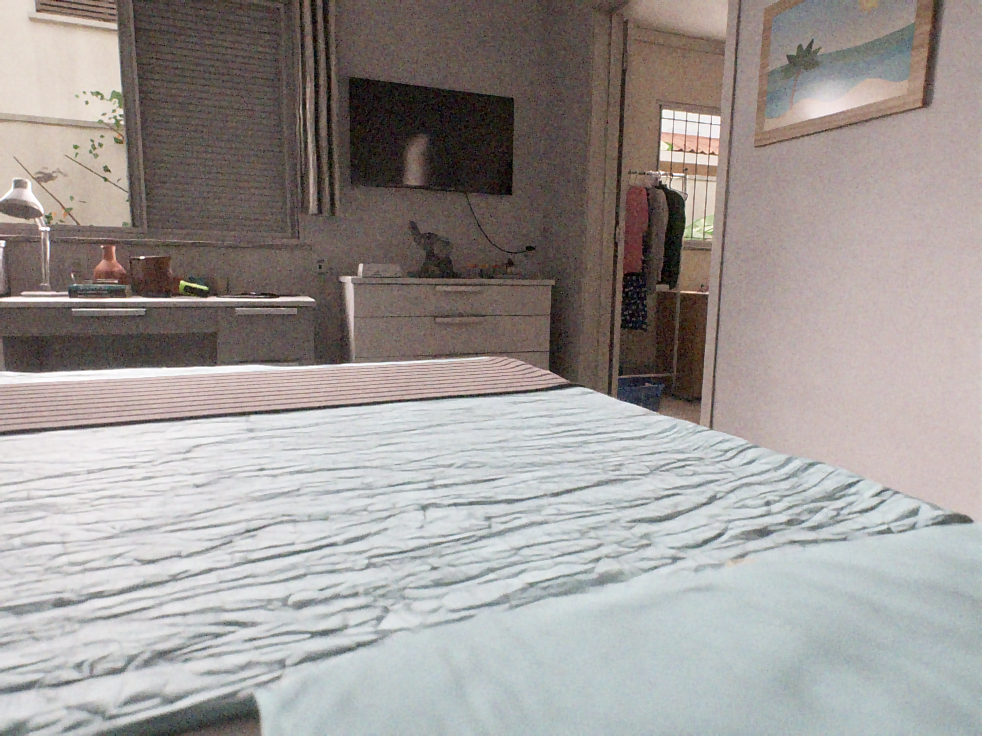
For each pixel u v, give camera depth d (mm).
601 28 2908
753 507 732
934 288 1501
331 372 1605
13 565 563
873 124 1632
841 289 1736
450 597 518
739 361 2110
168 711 381
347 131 3030
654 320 4742
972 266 1421
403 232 3198
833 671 199
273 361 2624
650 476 838
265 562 575
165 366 2865
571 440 1011
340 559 584
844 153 1713
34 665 424
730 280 2135
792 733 175
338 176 2900
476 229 3340
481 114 3197
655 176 4610
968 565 278
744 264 2072
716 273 2182
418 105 3074
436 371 1649
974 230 1415
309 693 284
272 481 794
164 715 378
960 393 1455
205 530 643
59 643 448
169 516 678
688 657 224
